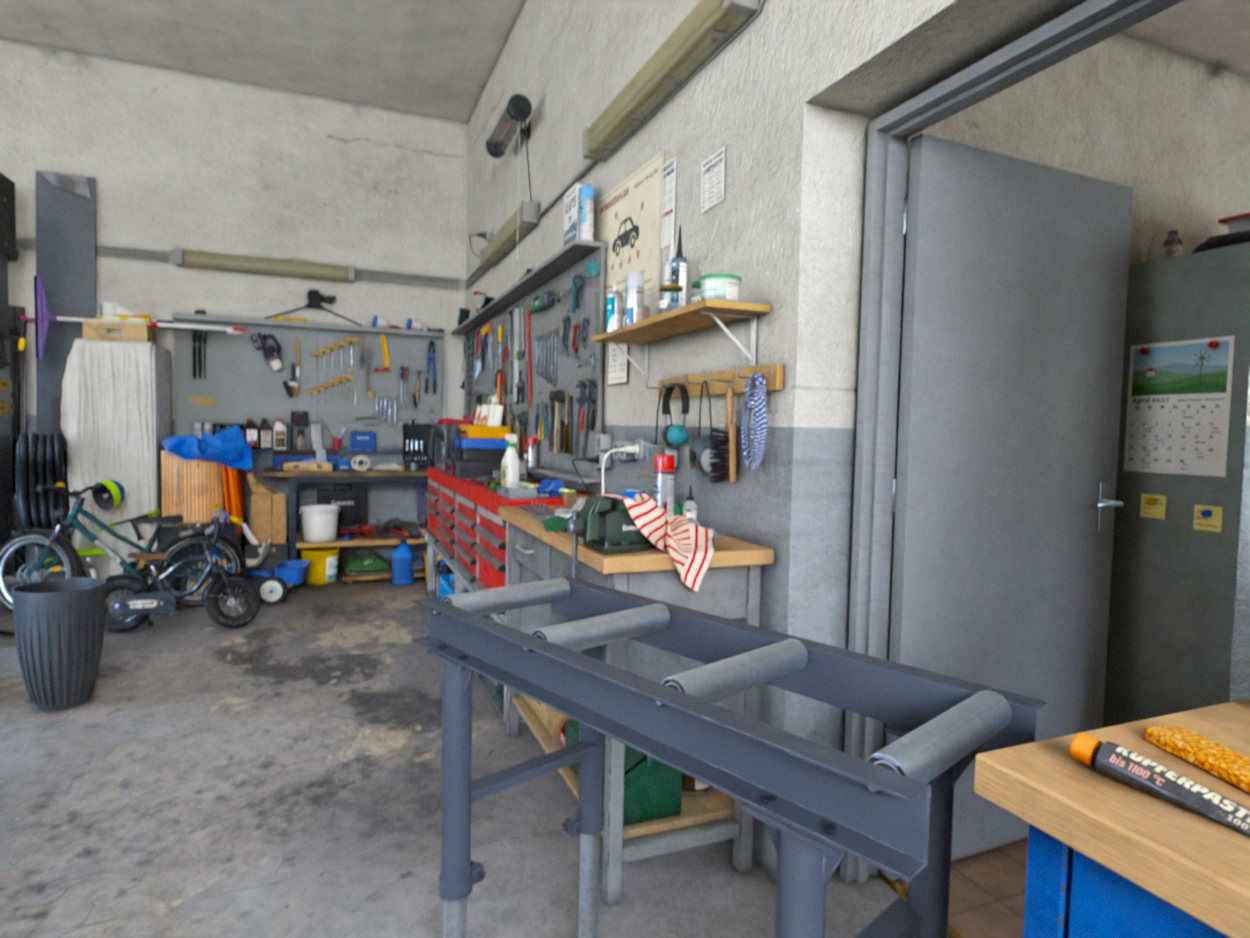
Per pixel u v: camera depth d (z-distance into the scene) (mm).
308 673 3496
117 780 2419
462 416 6369
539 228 4136
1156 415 2338
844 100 1810
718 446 2089
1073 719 2234
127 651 3767
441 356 6242
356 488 5943
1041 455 2104
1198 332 2227
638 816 1924
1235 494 2135
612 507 1867
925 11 1456
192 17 4702
